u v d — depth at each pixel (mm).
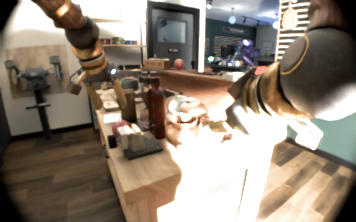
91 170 1764
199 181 544
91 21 332
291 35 2066
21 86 2201
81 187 1508
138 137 482
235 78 684
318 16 113
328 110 107
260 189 758
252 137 606
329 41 96
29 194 1339
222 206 989
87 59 364
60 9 252
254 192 743
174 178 416
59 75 2307
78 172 1718
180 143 480
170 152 511
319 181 1527
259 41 9002
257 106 178
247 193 782
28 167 1723
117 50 2794
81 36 322
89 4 2395
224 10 5950
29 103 2317
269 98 153
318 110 111
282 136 663
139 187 370
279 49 2249
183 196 524
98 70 384
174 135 487
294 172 1702
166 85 1232
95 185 1547
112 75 412
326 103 103
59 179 1589
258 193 759
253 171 736
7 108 2159
